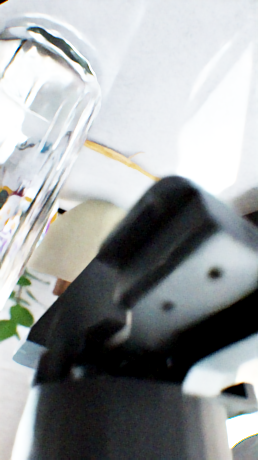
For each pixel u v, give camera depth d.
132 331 0.050
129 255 0.055
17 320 1.283
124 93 0.134
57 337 0.093
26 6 0.090
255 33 0.079
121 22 0.093
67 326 0.099
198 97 0.121
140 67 0.114
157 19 0.087
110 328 0.073
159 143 0.170
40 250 0.272
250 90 0.106
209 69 0.103
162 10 0.083
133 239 0.052
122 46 0.105
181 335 0.055
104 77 0.126
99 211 0.301
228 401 0.050
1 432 1.531
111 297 0.121
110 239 0.054
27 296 1.803
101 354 0.058
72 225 0.281
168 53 0.102
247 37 0.082
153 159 0.192
